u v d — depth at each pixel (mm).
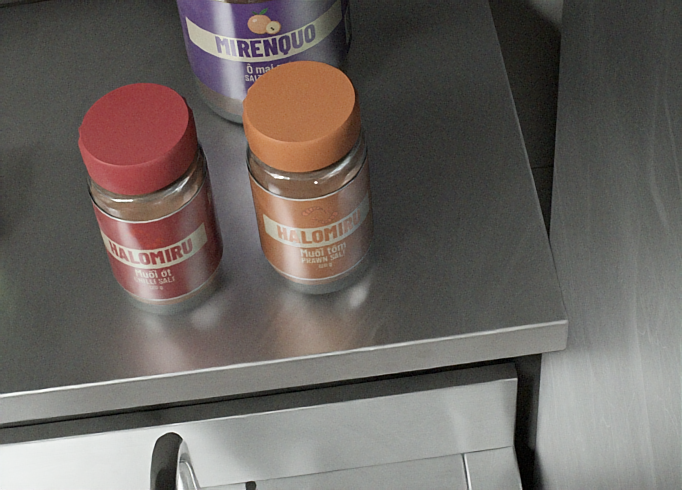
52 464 1137
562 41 820
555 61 886
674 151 586
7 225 690
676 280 609
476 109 716
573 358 916
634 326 710
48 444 1114
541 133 934
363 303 641
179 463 984
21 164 717
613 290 755
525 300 635
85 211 692
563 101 842
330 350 626
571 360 925
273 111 585
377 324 633
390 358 631
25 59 771
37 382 626
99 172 579
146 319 645
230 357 627
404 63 743
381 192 684
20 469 1138
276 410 1113
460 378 1119
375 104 725
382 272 652
